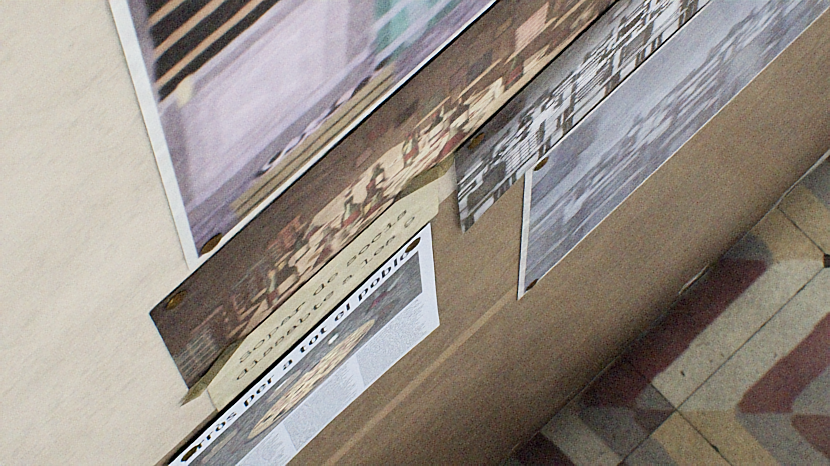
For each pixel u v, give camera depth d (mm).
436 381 1449
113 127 668
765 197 2034
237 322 948
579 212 1366
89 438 915
